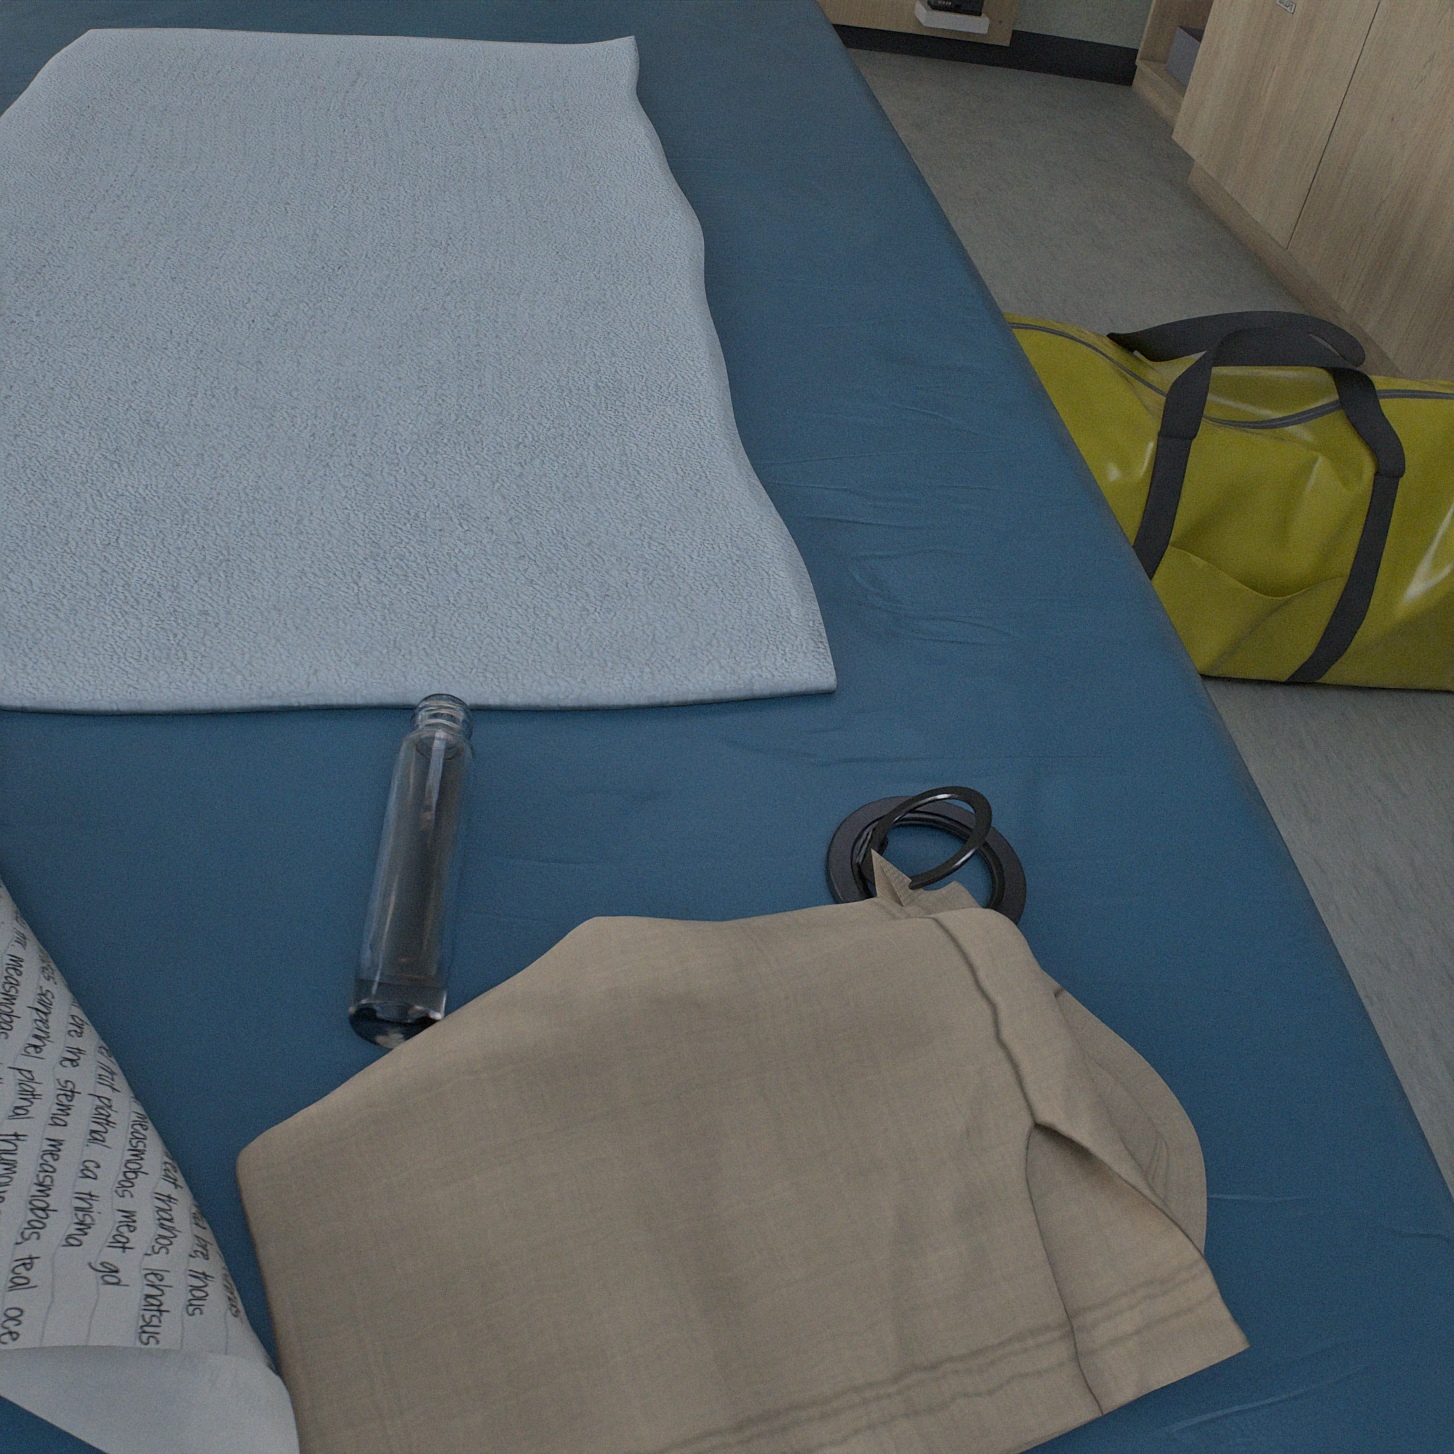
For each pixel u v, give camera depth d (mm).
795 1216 272
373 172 666
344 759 365
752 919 333
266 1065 293
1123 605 467
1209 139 2498
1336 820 1304
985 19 3039
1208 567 1278
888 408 550
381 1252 258
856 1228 272
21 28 821
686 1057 281
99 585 400
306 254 586
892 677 421
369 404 496
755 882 352
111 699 363
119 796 344
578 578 432
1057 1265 272
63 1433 228
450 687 384
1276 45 2232
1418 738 1422
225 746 363
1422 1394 265
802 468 506
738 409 533
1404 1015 1127
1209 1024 335
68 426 463
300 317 541
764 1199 274
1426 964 1175
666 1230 262
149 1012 298
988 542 485
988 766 396
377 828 349
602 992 278
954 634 441
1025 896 354
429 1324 251
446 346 536
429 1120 266
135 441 460
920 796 364
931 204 740
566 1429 238
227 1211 266
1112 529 507
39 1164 234
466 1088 268
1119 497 1244
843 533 477
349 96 752
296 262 579
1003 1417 250
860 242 680
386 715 380
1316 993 346
